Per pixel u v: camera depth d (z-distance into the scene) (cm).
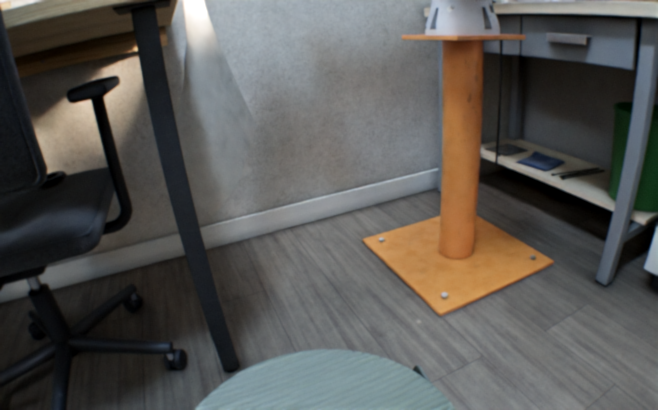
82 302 114.6
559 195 157.3
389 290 111.6
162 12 70.0
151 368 88.5
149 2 51.9
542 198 156.2
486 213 148.8
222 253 138.2
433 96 158.4
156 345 83.5
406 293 109.5
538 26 99.6
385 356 88.6
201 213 137.2
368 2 132.6
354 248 134.4
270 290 116.2
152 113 60.5
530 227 135.5
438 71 154.9
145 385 83.4
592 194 116.0
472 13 86.6
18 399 76.9
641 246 115.0
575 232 128.8
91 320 89.5
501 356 83.7
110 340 82.5
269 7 120.3
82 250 57.8
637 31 74.1
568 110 150.4
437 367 83.6
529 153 156.6
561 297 99.0
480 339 89.7
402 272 116.9
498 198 160.0
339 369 45.2
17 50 73.0
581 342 83.0
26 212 68.0
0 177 43.7
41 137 105.5
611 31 79.5
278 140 139.1
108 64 106.9
